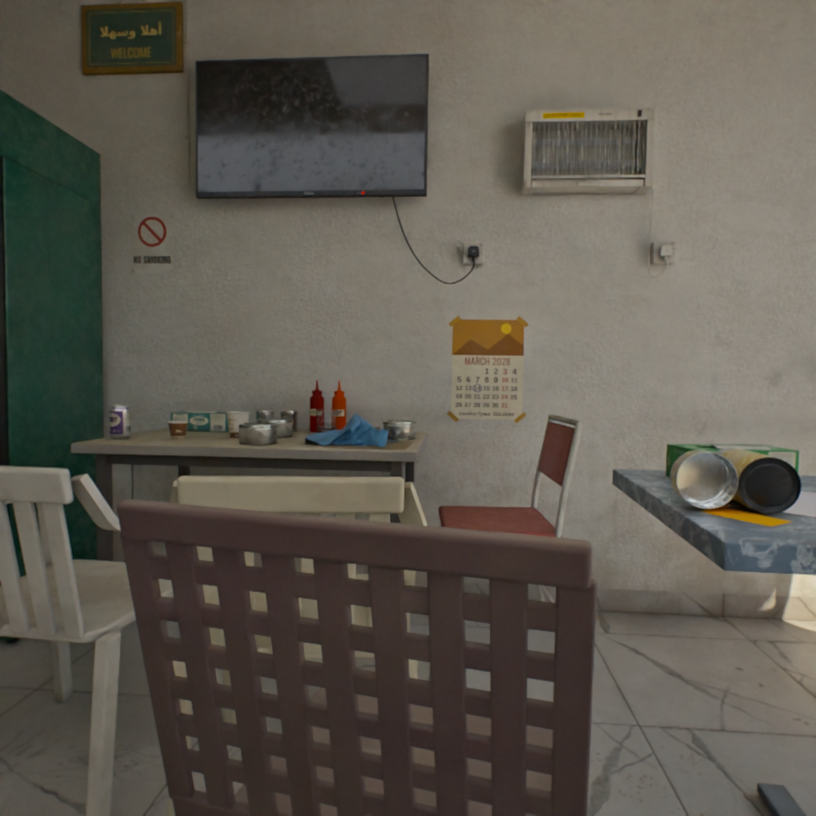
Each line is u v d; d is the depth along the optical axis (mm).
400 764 479
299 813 529
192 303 2468
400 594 436
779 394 2294
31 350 2041
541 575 394
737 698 1737
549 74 2304
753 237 2273
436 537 411
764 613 2340
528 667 421
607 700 1715
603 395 2349
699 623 2285
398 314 2400
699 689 1785
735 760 1447
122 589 1408
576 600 396
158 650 527
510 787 452
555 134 2302
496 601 414
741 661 1973
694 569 2354
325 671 476
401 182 2289
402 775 481
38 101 2478
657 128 2282
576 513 2381
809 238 2256
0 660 1901
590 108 2298
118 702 1665
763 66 2239
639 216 2303
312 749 505
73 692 1714
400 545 420
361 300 2409
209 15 2402
